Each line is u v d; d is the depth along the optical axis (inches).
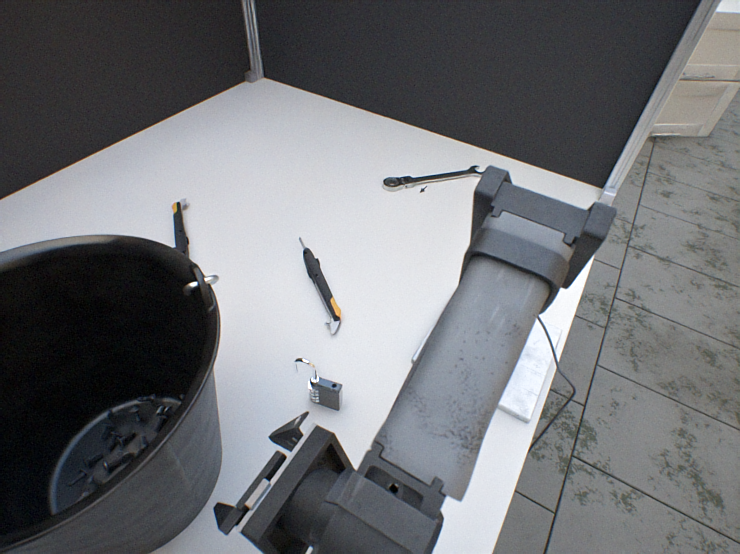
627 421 57.40
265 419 23.92
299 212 36.50
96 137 40.36
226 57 49.62
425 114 46.49
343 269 32.22
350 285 31.16
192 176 39.16
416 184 40.07
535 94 39.57
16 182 35.97
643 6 31.81
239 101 49.78
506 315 10.26
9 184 35.57
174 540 19.67
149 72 42.27
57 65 35.07
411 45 42.61
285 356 26.78
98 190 36.99
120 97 40.78
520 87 39.86
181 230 32.83
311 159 42.22
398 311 29.77
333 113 49.06
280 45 50.43
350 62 47.19
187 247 31.99
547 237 10.55
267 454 22.62
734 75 103.82
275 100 50.46
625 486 51.53
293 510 13.15
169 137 43.54
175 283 17.97
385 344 27.84
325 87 50.90
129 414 23.30
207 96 49.57
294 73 51.91
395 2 40.81
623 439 55.62
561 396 59.47
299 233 34.68
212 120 46.40
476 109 43.29
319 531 9.56
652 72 34.03
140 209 35.58
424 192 39.55
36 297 18.40
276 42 50.46
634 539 47.59
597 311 70.53
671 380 62.24
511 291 10.43
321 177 40.22
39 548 12.64
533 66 38.20
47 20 33.16
